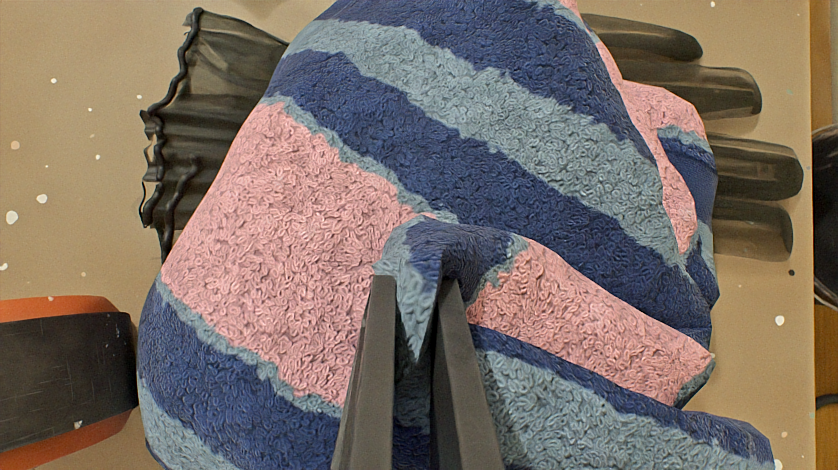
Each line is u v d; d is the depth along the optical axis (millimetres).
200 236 116
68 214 163
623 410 95
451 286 90
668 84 184
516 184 124
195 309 111
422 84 133
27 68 171
